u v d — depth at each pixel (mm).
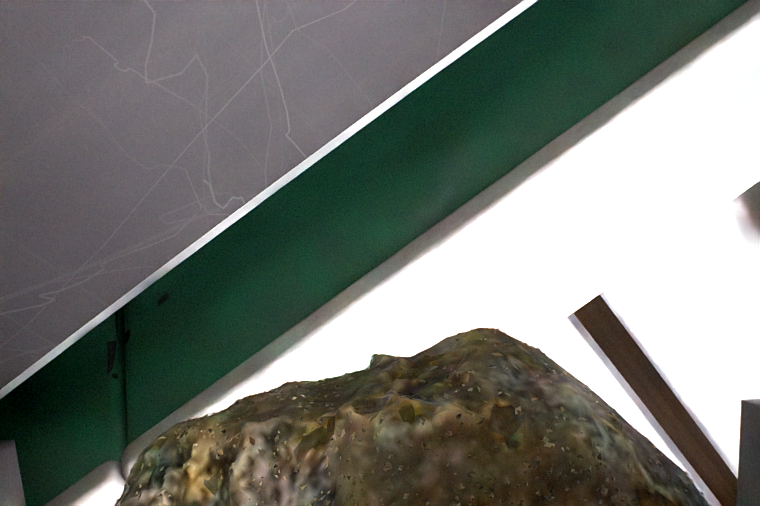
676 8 251
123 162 260
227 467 90
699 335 627
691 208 242
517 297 245
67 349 305
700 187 241
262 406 93
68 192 261
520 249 241
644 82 236
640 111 233
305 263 267
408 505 84
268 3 250
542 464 87
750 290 620
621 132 234
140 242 268
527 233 240
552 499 86
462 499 85
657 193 240
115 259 269
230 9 250
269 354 248
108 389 281
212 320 274
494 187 242
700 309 621
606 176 237
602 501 87
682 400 643
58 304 272
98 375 288
